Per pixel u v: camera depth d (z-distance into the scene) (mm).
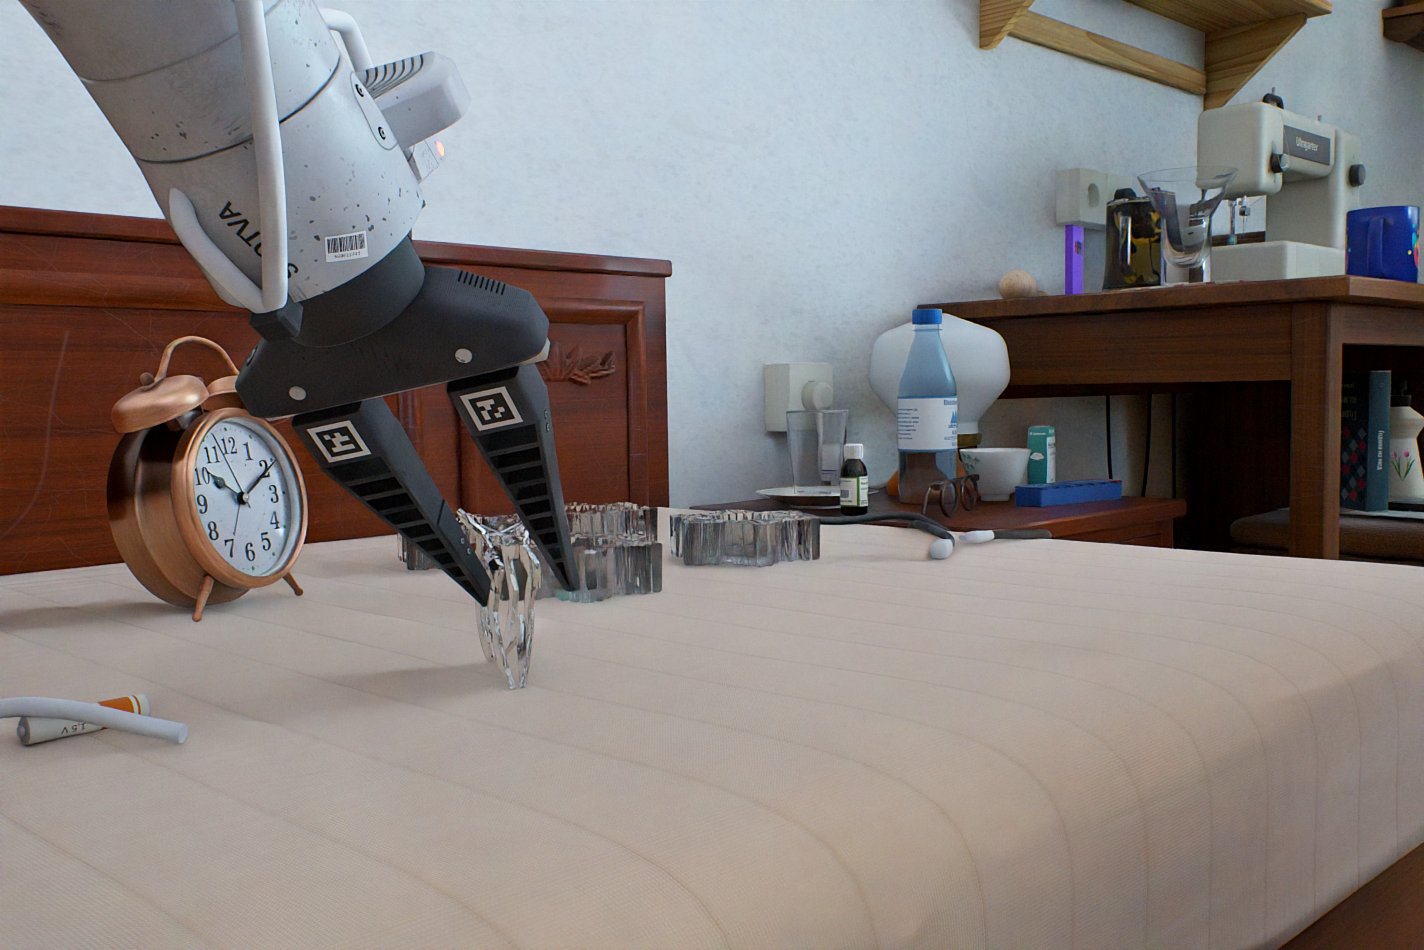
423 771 430
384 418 499
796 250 1635
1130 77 2213
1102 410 2192
